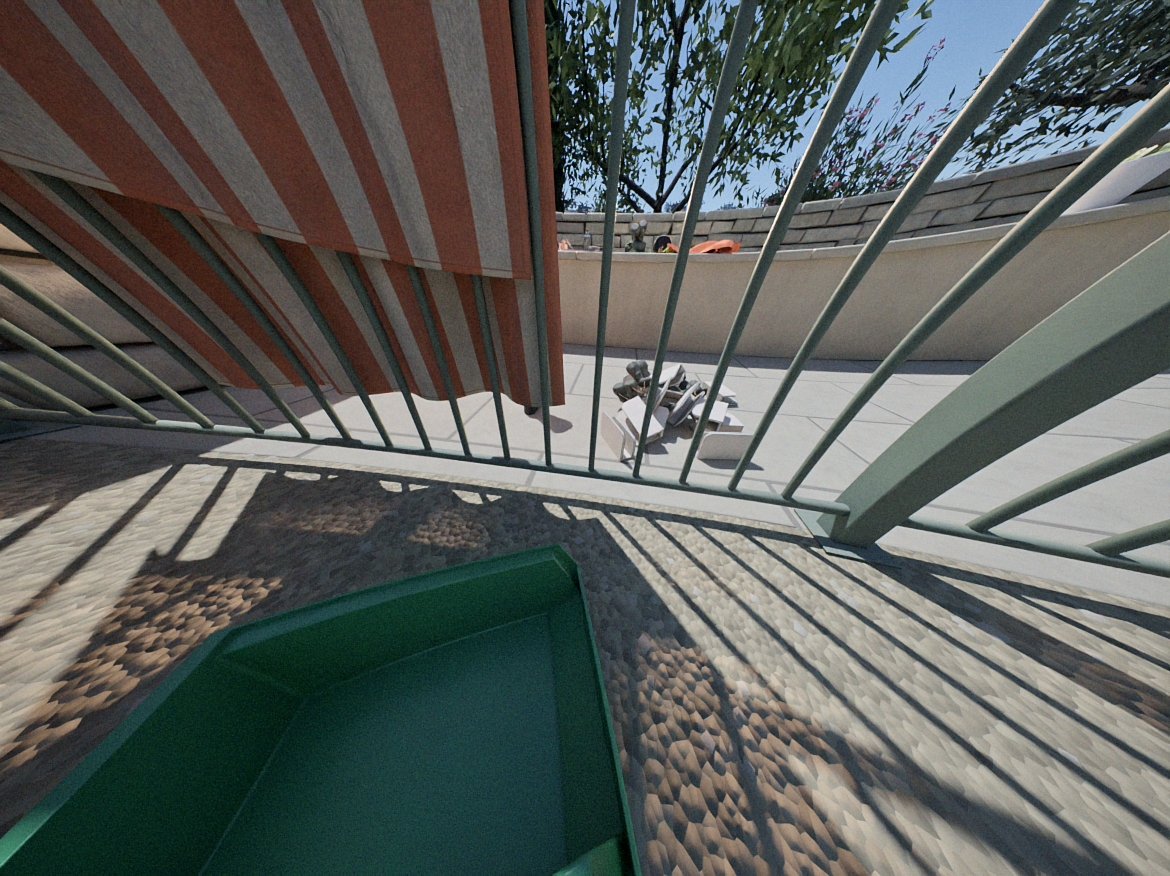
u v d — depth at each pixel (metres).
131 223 0.461
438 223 0.324
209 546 0.503
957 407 0.393
